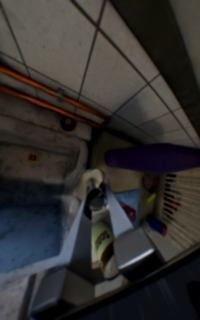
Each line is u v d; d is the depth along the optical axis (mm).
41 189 466
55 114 243
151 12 63
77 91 166
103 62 108
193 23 68
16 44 98
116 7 63
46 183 481
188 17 65
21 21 78
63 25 78
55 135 243
